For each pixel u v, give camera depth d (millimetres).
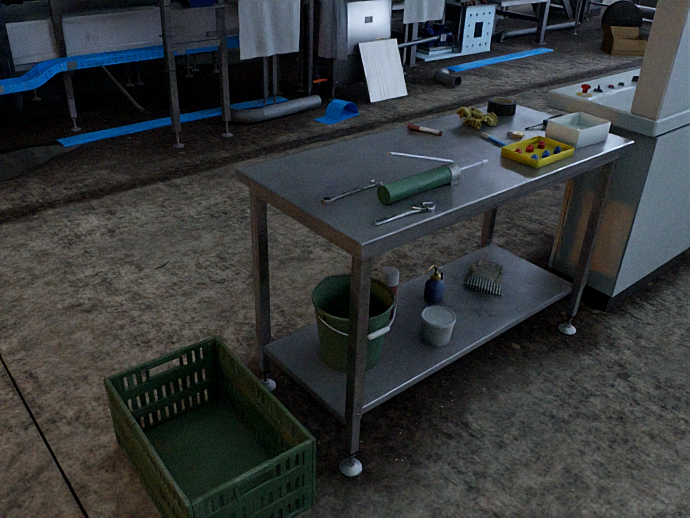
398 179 1918
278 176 1908
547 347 2656
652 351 2652
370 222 1662
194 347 2133
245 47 4426
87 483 1969
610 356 2615
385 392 2063
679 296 3035
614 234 2719
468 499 1968
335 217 1681
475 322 2419
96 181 3988
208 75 6339
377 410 2300
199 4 4131
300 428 1819
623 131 2546
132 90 5799
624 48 7880
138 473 1981
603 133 2274
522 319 2479
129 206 3691
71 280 2982
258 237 2034
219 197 3837
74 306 2799
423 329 2281
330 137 4854
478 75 6706
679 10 2192
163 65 6651
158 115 5179
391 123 5205
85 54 4653
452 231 3548
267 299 2176
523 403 2355
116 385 1999
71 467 2021
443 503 1953
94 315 2746
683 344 2701
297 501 1928
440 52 7441
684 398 2401
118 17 4714
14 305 2789
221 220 3572
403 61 6562
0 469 2000
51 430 2156
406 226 1649
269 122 5104
